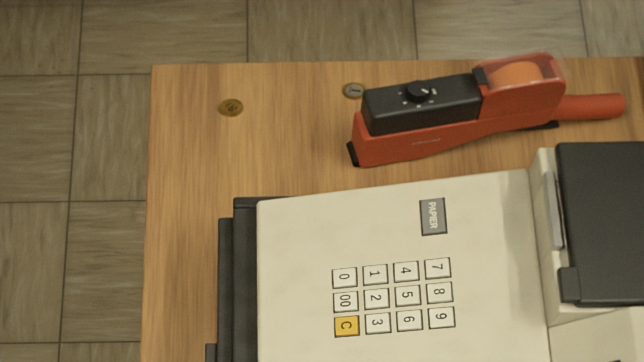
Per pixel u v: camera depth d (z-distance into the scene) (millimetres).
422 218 839
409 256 833
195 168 1045
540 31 2183
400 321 812
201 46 2184
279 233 871
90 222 2035
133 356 1930
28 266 2002
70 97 2143
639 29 2180
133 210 2043
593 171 782
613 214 768
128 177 2071
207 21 2208
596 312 755
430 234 834
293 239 866
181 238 1016
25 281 1991
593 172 781
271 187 1036
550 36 2178
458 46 2173
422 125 976
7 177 2076
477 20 2196
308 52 2174
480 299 805
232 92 1078
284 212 877
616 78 1076
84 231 2028
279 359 830
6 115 2130
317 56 2170
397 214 849
